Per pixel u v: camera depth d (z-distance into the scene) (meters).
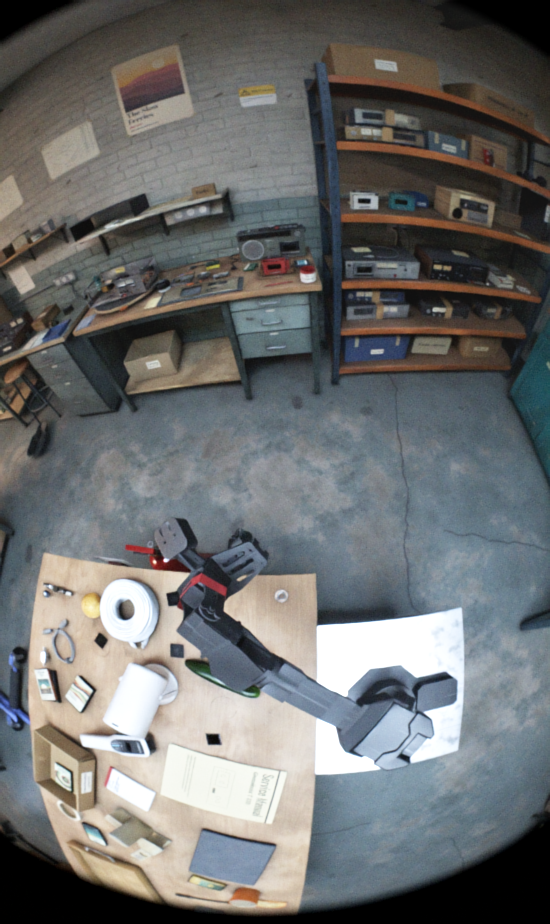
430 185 1.221
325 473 1.715
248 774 0.383
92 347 1.686
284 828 0.254
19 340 1.622
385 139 0.818
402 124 0.749
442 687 0.473
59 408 2.467
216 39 0.476
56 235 1.464
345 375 2.133
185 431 2.046
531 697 0.682
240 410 2.080
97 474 1.947
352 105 0.867
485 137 0.786
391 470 1.657
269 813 0.294
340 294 1.511
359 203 1.148
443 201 1.071
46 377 1.840
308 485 1.688
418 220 1.090
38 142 0.813
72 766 0.346
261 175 1.310
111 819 0.201
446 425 1.764
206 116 0.961
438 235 1.508
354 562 1.400
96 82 0.581
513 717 0.653
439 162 1.068
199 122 0.992
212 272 1.623
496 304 1.555
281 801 0.323
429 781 0.576
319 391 2.042
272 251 1.580
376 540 1.445
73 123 0.796
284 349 1.774
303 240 1.507
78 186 1.203
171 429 2.076
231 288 1.429
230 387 2.224
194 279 1.604
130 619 0.615
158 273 1.656
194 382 2.030
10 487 2.009
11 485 2.020
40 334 1.678
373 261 1.341
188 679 0.558
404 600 1.238
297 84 0.782
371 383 2.055
